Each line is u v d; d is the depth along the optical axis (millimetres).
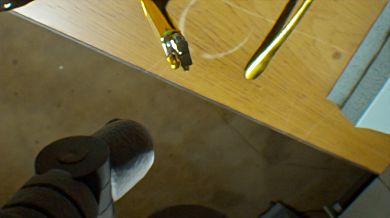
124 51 344
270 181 1670
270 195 1711
